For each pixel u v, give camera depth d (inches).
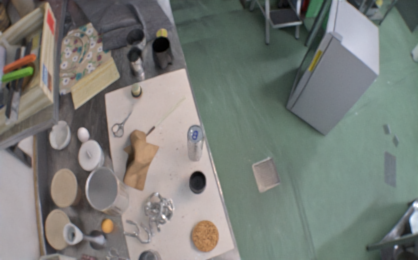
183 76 40.50
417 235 40.68
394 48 103.41
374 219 68.56
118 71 40.26
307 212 69.27
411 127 84.56
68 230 22.71
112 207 27.55
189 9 96.14
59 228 27.15
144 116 37.45
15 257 18.89
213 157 74.07
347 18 54.77
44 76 16.94
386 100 88.29
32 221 25.52
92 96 37.86
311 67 62.74
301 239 66.16
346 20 54.35
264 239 65.94
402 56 102.27
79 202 31.79
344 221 68.35
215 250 31.06
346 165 75.63
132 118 37.20
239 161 74.11
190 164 35.22
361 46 51.34
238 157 74.55
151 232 30.92
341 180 73.54
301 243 65.71
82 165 31.35
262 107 81.38
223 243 31.47
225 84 83.63
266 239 65.96
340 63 54.70
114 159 34.63
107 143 35.48
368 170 75.36
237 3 99.51
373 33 54.36
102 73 39.52
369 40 52.83
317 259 63.85
